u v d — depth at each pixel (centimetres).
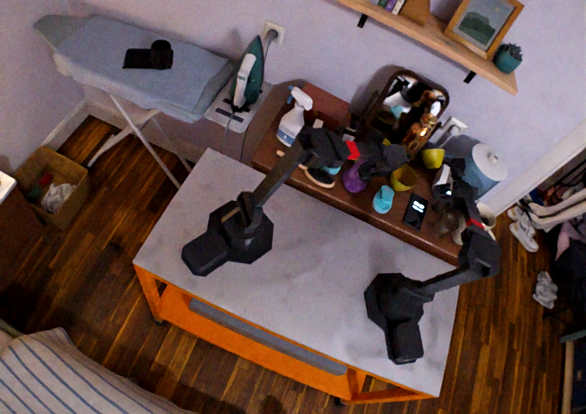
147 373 161.1
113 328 166.5
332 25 125.5
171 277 103.2
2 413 90.0
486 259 78.4
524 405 197.9
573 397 195.9
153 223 198.2
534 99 116.8
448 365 200.4
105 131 217.8
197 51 145.3
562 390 209.3
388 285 112.8
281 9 126.7
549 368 215.5
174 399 158.5
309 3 121.3
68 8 154.8
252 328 153.8
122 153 213.7
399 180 139.4
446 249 130.3
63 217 175.1
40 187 188.6
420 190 140.6
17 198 134.6
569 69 102.0
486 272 77.8
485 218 126.1
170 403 120.8
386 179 138.6
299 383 177.0
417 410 183.2
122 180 205.5
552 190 271.3
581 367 202.2
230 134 193.5
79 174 188.7
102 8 149.8
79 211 189.5
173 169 217.5
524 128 127.8
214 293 104.4
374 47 126.8
